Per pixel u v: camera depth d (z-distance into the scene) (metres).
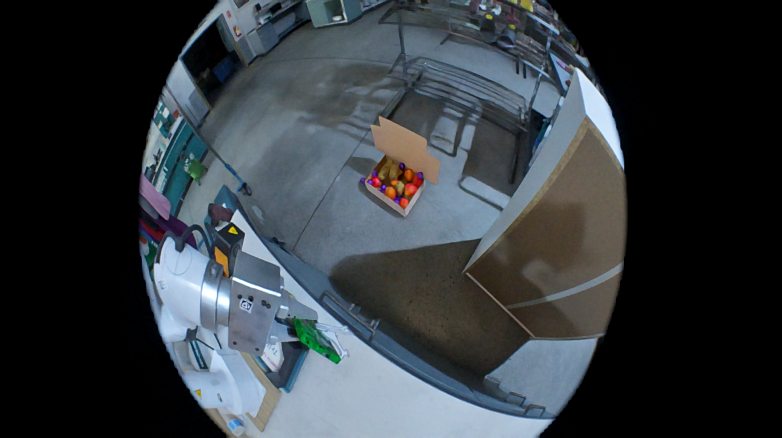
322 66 2.430
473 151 1.454
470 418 0.231
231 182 1.854
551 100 1.596
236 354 0.323
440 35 2.386
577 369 0.581
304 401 0.288
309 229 1.428
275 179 1.692
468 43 2.218
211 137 2.594
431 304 1.109
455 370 0.679
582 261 0.298
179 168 1.854
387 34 2.585
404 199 1.312
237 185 1.803
